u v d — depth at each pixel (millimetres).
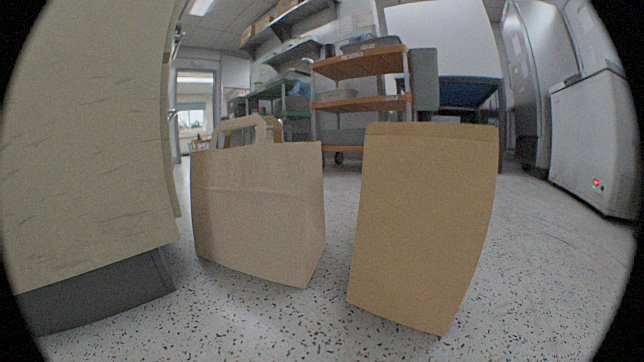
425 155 200
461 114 2509
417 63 971
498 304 178
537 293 141
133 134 194
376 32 1429
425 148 199
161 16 163
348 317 247
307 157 374
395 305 224
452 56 1211
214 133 369
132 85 172
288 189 318
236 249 358
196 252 403
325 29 1760
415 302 204
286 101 2406
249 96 2084
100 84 121
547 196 541
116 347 86
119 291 165
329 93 1388
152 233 235
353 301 272
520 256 261
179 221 595
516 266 239
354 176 1267
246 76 4068
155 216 240
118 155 177
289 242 321
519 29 616
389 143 229
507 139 2011
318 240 411
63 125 77
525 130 1077
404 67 967
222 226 367
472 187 164
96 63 100
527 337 83
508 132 1971
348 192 914
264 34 2188
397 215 225
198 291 282
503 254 296
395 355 165
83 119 110
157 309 206
